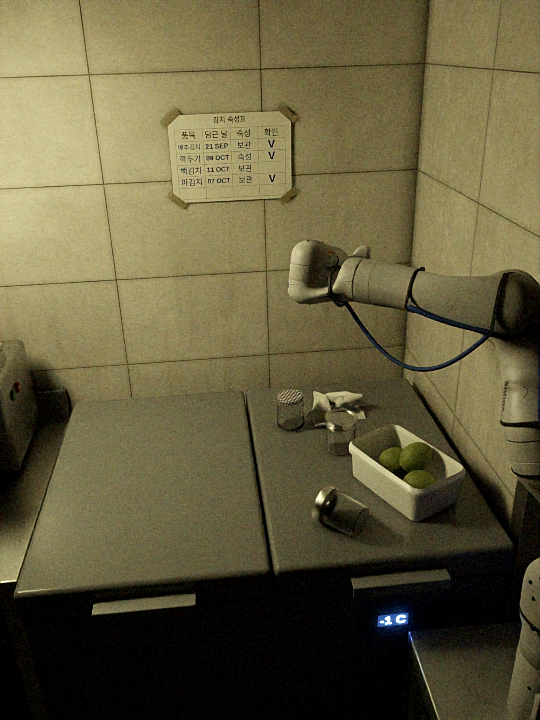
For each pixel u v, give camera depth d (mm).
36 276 1708
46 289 1726
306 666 1301
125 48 1503
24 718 1635
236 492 1386
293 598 1219
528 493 1204
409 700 1266
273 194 1677
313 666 1303
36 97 1527
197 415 1678
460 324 917
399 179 1699
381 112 1623
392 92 1605
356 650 1296
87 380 1851
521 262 1170
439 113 1513
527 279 903
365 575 1200
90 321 1777
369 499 1353
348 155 1659
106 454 1529
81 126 1564
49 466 1665
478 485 1436
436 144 1545
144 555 1223
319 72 1568
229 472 1452
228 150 1619
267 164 1643
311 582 1199
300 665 1298
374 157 1668
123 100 1550
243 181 1655
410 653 1244
